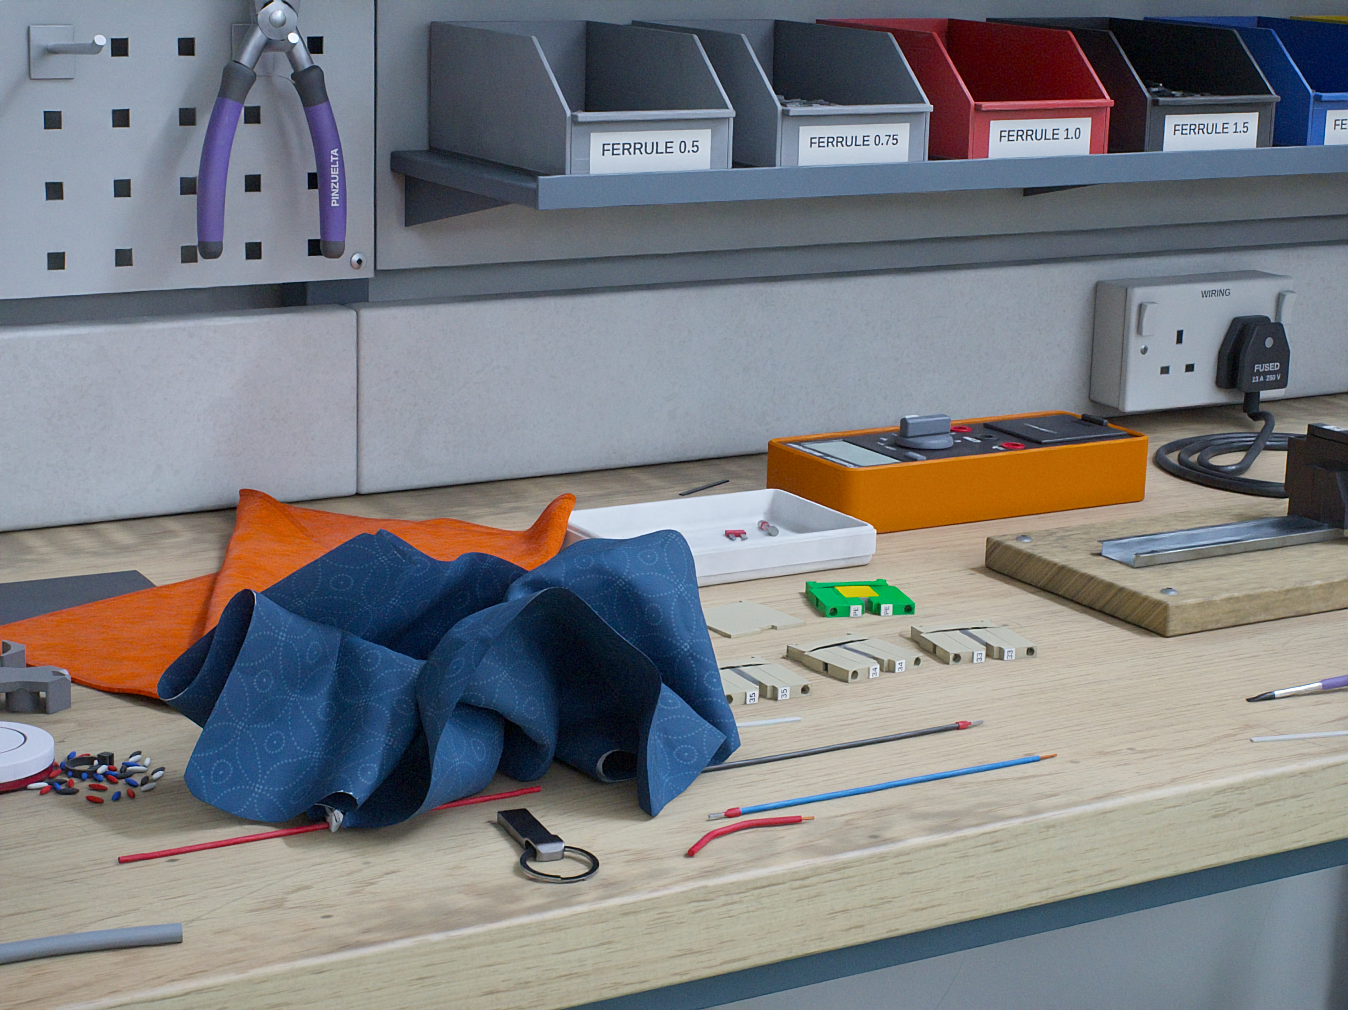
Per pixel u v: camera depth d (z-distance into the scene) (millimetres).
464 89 1534
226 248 1512
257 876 1001
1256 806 1153
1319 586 1394
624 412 1669
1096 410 1867
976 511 1569
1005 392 1822
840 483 1524
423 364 1589
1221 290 1848
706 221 1698
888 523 1538
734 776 1126
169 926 936
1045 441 1606
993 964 2049
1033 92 1682
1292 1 1912
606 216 1660
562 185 1429
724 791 1107
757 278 1719
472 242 1616
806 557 1442
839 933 1048
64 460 1487
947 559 1487
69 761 1109
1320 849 1246
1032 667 1291
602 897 991
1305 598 1391
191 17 1473
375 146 1571
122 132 1466
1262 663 1309
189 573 1412
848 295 1737
